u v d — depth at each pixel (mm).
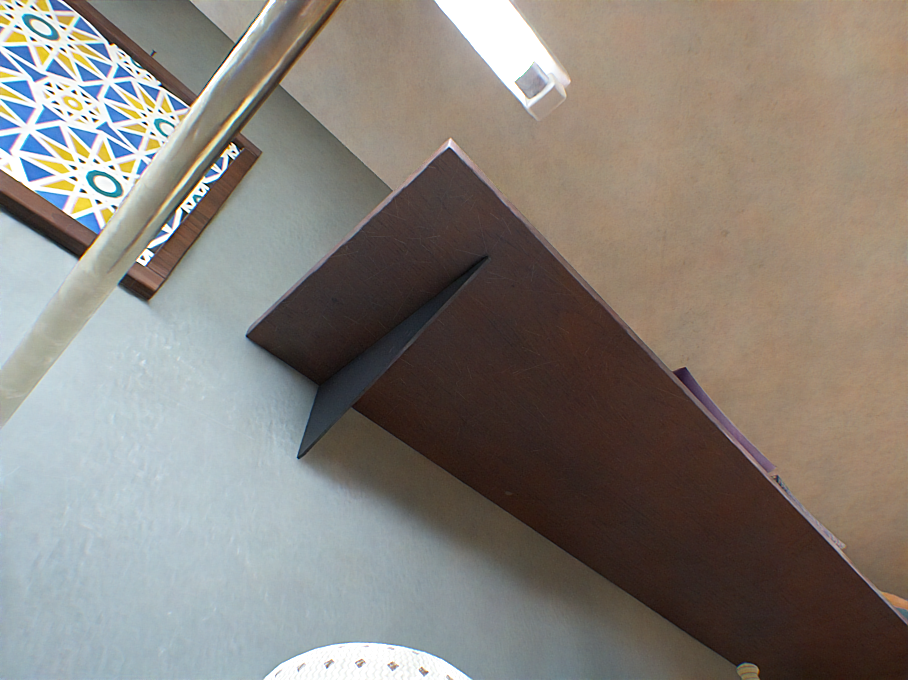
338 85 1138
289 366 749
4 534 431
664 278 1405
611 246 1352
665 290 1428
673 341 1533
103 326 581
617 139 1188
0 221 558
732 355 1557
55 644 420
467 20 517
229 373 669
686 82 1112
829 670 1309
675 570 1047
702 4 1027
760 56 1078
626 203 1280
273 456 654
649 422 793
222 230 790
